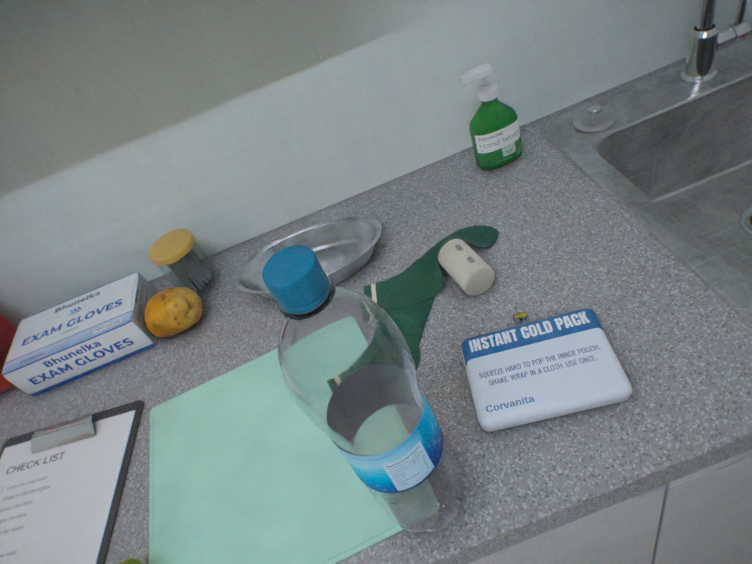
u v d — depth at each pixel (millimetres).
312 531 547
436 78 846
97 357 805
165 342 823
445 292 722
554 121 913
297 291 299
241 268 829
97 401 777
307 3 729
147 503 631
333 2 737
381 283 768
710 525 792
